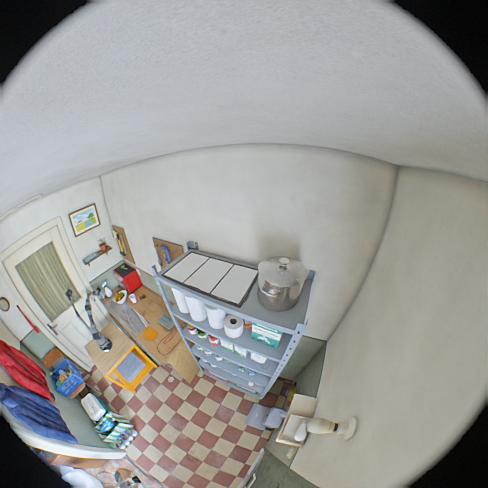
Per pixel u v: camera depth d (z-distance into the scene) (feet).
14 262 1.733
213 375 5.562
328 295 2.775
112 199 4.710
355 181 1.770
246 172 2.416
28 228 2.218
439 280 0.598
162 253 4.429
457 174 0.356
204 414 4.126
